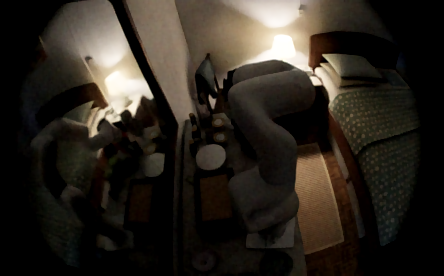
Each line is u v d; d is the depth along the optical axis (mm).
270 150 323
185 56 1515
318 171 1675
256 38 1657
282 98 323
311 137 1933
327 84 1629
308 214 1450
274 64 416
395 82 1444
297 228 672
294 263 581
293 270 563
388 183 874
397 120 1113
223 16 1469
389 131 1080
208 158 882
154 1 826
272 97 322
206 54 1784
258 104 321
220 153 887
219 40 1669
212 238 719
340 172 1609
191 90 1573
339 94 1437
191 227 763
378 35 1383
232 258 651
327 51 1650
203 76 1441
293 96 322
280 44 1492
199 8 1391
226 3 1363
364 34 1387
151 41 783
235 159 936
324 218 1384
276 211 441
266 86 323
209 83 1497
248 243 668
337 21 1397
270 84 323
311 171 1694
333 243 1216
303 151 1847
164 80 927
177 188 880
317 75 1795
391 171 914
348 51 1608
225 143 975
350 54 1635
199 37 1630
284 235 656
